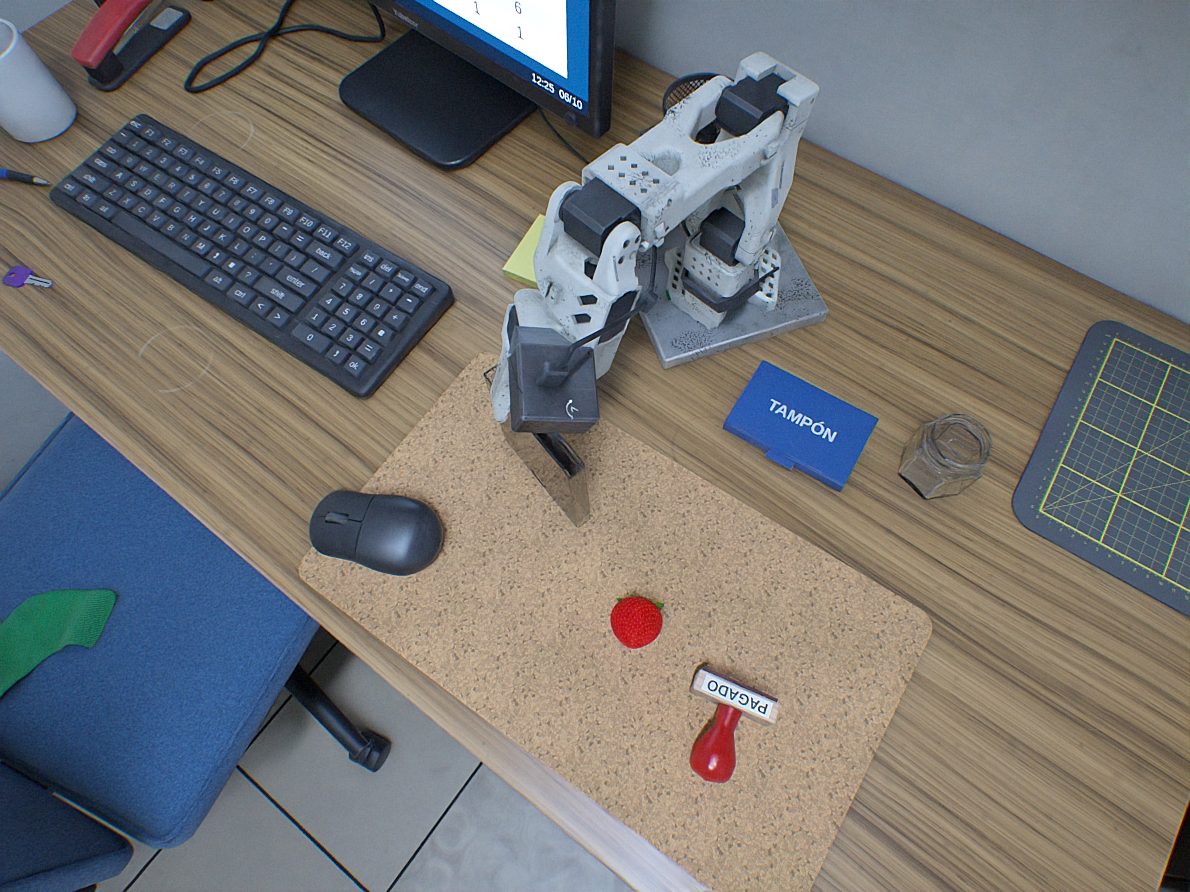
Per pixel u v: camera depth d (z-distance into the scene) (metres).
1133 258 0.668
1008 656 0.553
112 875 0.707
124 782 0.777
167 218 0.722
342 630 0.568
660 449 0.630
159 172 0.745
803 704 0.537
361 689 1.251
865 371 0.660
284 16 0.870
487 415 0.642
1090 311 0.685
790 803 0.509
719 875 0.492
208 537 0.895
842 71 0.703
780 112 0.438
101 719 0.796
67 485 0.913
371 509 0.565
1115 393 0.644
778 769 0.519
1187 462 0.616
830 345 0.673
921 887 0.491
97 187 0.741
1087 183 0.641
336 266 0.691
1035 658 0.552
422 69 0.818
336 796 1.181
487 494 0.611
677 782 0.516
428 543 0.564
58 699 0.804
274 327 0.673
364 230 0.738
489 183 0.762
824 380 0.657
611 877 1.128
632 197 0.390
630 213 0.390
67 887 0.649
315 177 0.770
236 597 0.858
